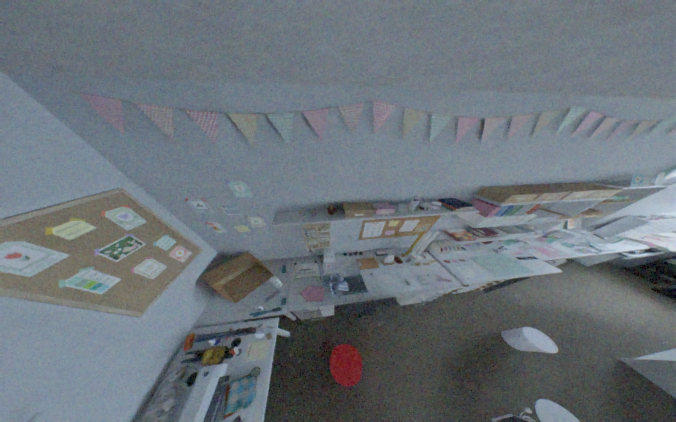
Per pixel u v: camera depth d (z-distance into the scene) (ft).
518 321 5.228
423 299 5.201
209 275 3.638
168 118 1.953
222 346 2.904
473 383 3.907
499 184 3.769
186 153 2.325
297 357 4.377
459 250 5.478
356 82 1.829
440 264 5.150
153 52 1.186
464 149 2.892
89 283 1.918
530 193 3.257
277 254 4.971
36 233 1.602
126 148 2.174
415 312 5.504
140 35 0.991
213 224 3.546
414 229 4.818
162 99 1.837
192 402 2.248
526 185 3.808
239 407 2.325
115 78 1.663
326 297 3.950
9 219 1.461
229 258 4.780
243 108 2.001
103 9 0.792
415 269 4.789
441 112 2.346
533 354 4.429
